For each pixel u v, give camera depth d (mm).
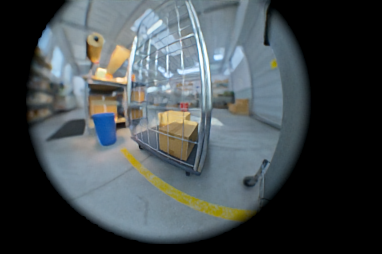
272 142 300
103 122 561
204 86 247
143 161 468
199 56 248
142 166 412
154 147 473
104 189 157
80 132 621
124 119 1098
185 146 338
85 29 1053
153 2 1022
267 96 775
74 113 1596
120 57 1195
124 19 1063
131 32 2128
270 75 632
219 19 1350
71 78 2596
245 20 587
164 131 424
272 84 610
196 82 4777
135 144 706
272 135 389
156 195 204
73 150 298
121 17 977
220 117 1806
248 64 1344
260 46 667
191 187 245
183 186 259
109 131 610
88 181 150
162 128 457
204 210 103
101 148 499
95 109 774
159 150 440
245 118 1363
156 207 138
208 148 608
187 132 387
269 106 716
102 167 298
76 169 169
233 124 1138
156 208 133
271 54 465
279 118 438
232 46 2162
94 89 1251
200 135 255
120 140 737
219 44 2654
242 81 2048
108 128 602
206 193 189
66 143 315
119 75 7026
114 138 668
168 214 106
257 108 1138
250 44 977
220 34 2021
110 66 1469
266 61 644
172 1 915
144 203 151
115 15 1165
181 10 1311
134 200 156
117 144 642
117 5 845
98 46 396
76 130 628
